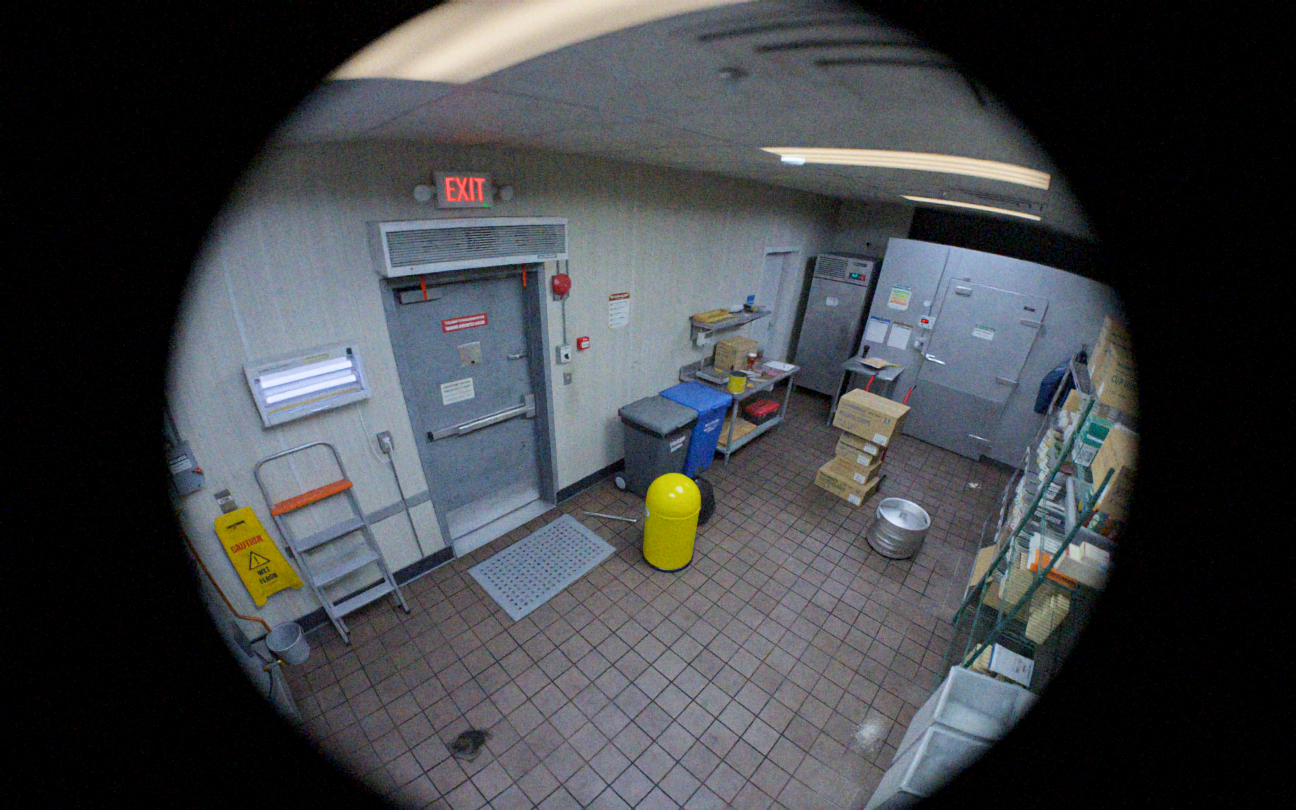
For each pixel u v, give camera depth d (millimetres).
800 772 1836
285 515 2022
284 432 1894
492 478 3187
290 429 1911
